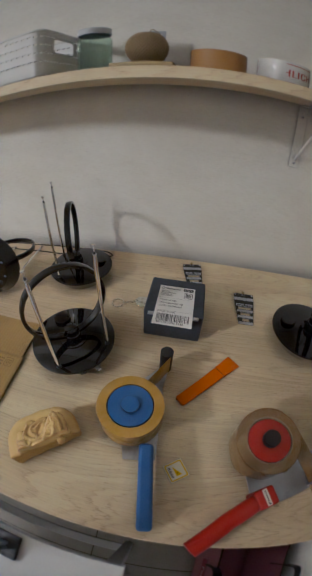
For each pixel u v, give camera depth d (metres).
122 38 0.423
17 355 0.503
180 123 0.550
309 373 0.483
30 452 0.346
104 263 0.694
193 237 0.754
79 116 0.574
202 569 0.575
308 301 0.652
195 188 0.655
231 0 0.301
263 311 0.623
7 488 0.311
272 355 0.522
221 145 0.566
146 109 0.541
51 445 0.365
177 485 0.337
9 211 0.811
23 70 0.344
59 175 0.697
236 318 0.604
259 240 0.712
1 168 0.705
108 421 0.367
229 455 0.371
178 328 0.534
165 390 0.466
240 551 0.737
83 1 0.344
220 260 0.786
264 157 0.559
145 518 0.267
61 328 0.515
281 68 0.303
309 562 0.366
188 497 0.322
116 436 0.356
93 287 0.681
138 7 0.356
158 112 0.541
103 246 0.839
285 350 0.525
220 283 0.702
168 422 0.419
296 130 0.488
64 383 0.470
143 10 0.362
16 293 0.658
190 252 0.790
